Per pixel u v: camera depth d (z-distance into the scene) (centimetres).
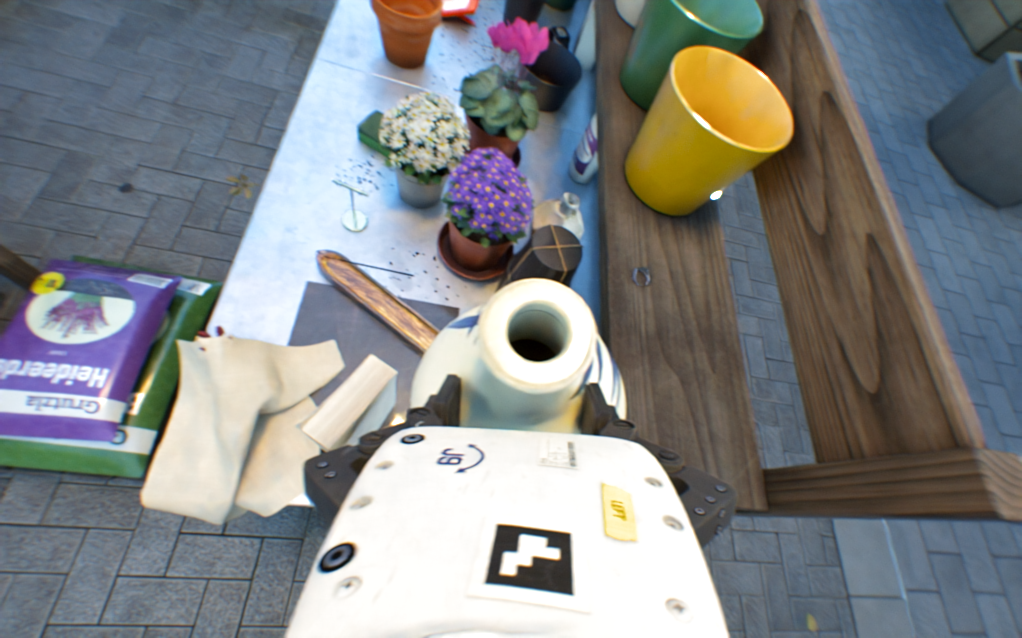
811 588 165.2
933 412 28.8
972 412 27.8
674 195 45.4
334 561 9.3
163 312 114.1
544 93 94.3
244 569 120.6
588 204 92.9
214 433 56.6
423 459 13.2
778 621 156.4
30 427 95.6
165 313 118.6
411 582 8.5
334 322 67.6
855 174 37.1
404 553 9.3
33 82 158.4
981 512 24.5
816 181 40.9
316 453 59.5
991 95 297.0
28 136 150.4
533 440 14.9
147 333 109.5
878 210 34.6
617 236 45.6
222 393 52.5
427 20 83.4
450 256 78.0
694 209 48.3
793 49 46.6
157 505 53.9
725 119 47.5
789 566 166.0
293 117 80.9
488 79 74.2
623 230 46.2
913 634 169.1
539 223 75.9
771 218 45.6
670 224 48.5
